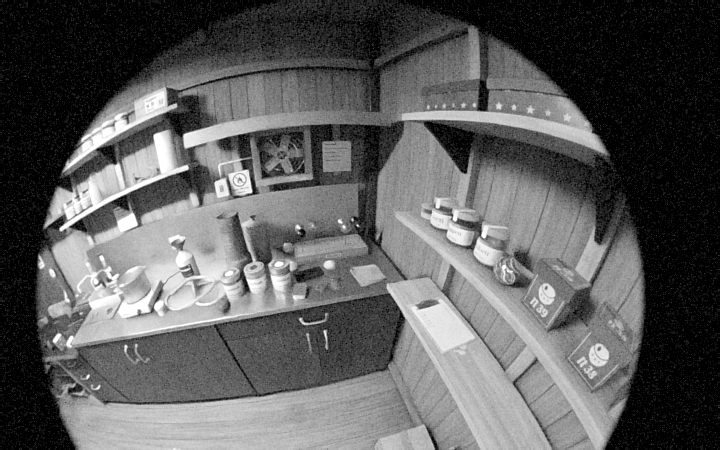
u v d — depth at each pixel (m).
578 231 0.289
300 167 1.141
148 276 1.252
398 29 0.511
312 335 1.173
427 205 0.643
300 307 1.017
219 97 0.773
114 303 1.009
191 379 1.183
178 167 0.864
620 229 0.180
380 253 1.349
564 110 0.124
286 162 1.072
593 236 0.235
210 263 1.328
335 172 1.219
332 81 0.872
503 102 0.216
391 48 0.636
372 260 1.286
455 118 0.318
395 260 1.303
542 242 0.399
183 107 0.652
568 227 0.313
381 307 1.168
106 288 1.009
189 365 1.100
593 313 0.277
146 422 1.186
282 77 0.796
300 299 1.033
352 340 1.286
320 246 1.313
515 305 0.335
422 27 0.399
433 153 0.722
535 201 0.386
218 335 1.011
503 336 0.585
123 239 1.021
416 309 0.761
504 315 0.339
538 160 0.332
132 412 1.216
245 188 1.138
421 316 0.734
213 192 1.124
